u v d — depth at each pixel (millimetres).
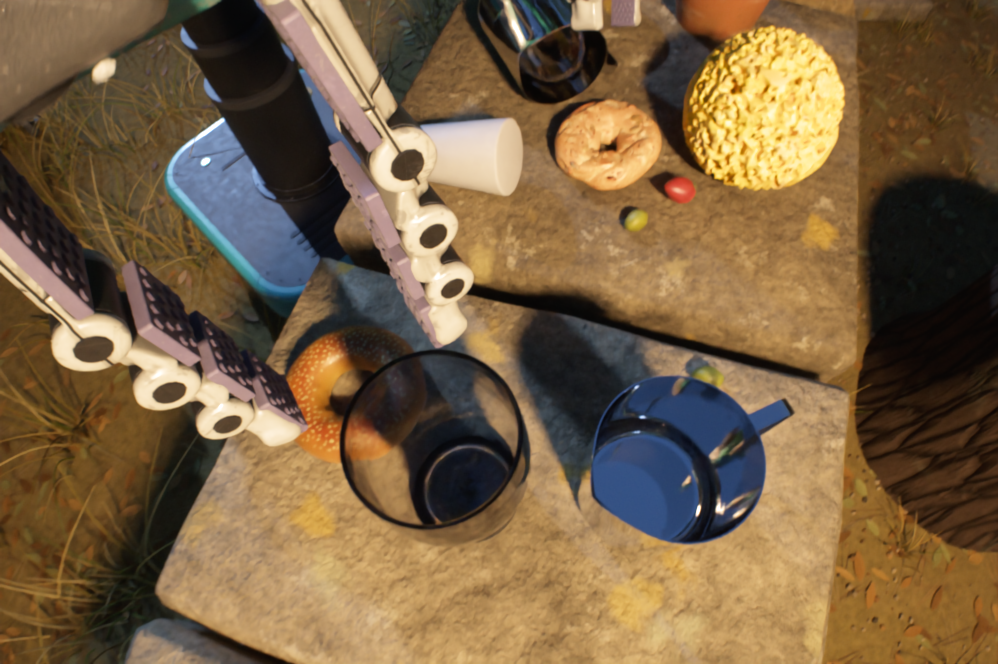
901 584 971
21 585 888
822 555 353
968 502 904
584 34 522
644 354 418
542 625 343
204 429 143
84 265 106
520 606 349
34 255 85
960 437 856
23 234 83
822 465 378
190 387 129
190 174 1142
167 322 117
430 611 349
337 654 339
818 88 390
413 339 430
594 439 283
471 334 430
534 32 459
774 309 430
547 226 471
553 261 456
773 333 424
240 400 146
